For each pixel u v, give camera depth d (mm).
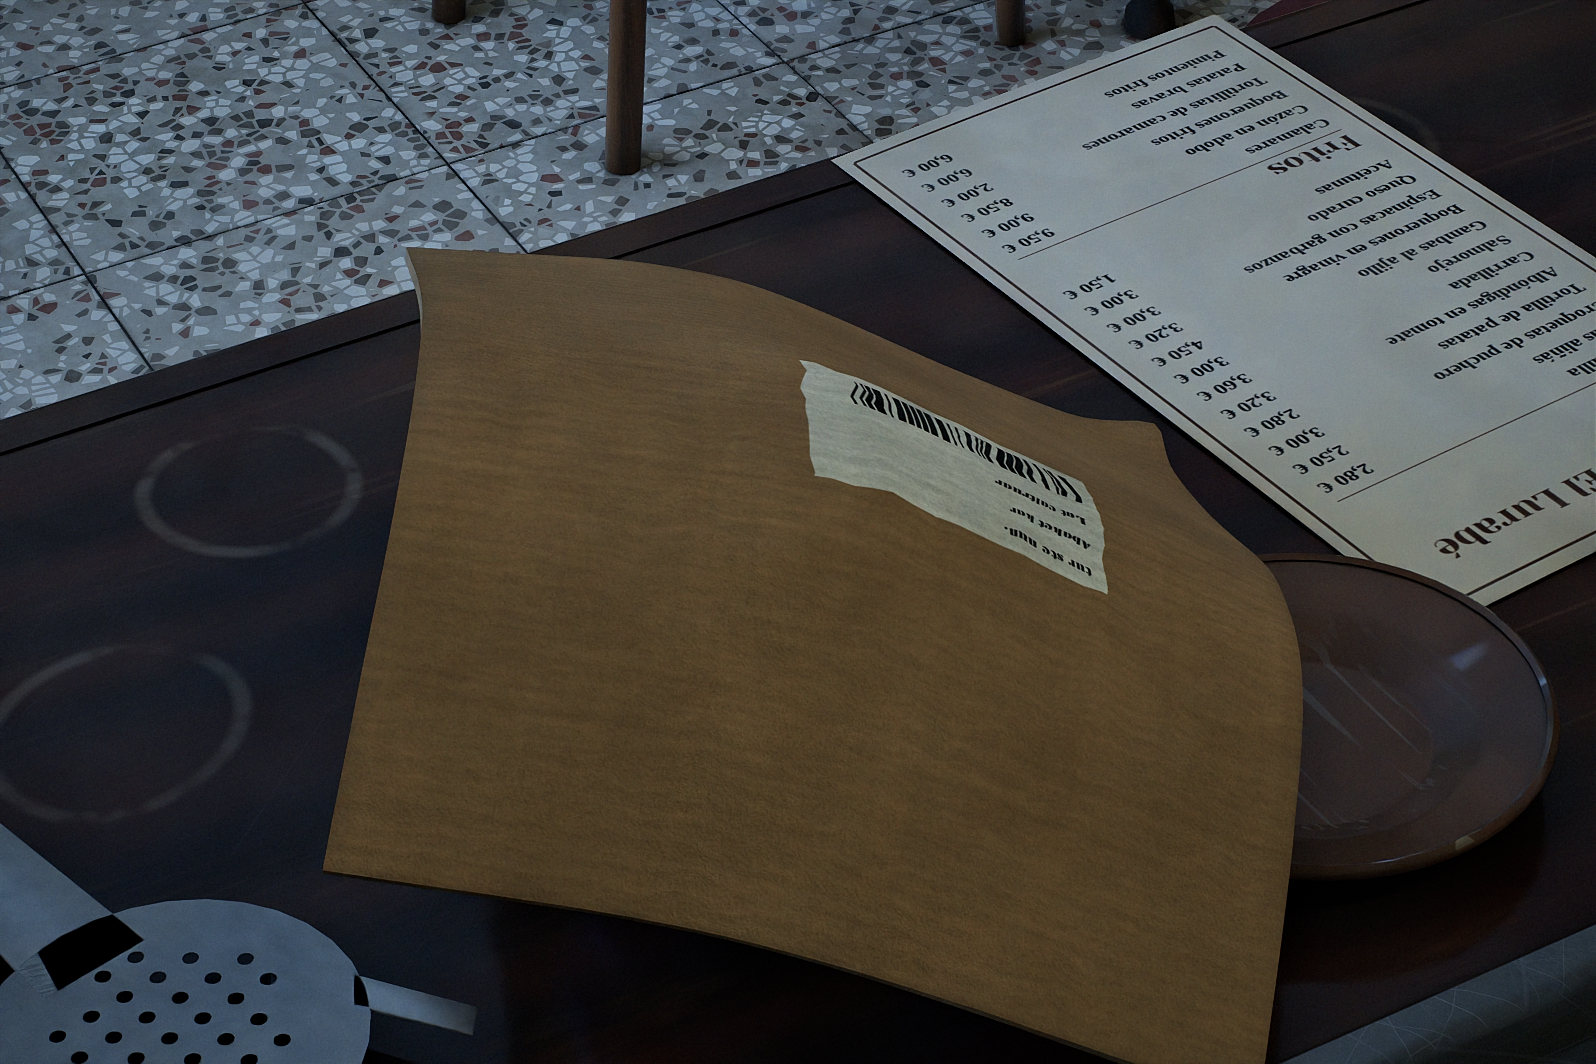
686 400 818
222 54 3287
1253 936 805
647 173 3101
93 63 3283
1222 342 1027
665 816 765
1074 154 1110
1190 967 797
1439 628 902
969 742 791
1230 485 976
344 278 2987
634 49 3035
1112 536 842
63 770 900
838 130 3146
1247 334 1030
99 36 3321
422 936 848
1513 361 1015
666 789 767
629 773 766
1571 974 825
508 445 796
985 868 784
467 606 774
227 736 908
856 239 1079
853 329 962
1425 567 944
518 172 3109
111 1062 802
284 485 991
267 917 837
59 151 3163
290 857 871
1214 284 1051
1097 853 796
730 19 3306
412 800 758
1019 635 807
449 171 3114
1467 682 888
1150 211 1083
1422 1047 810
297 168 3127
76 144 3171
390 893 860
